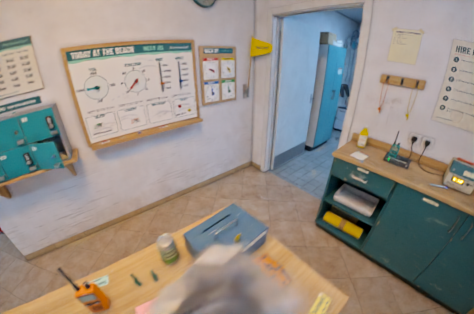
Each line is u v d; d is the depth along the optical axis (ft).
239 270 0.303
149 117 5.907
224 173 9.112
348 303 3.919
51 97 4.088
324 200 5.650
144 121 5.856
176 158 7.196
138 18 4.611
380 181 3.974
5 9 2.679
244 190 8.224
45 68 3.762
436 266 3.204
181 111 6.520
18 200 4.287
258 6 6.501
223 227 2.129
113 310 1.630
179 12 5.185
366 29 4.116
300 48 7.550
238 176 9.205
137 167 6.349
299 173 9.249
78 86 4.357
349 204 5.064
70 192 5.205
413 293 3.768
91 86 4.556
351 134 5.499
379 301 3.810
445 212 2.936
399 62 3.832
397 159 4.060
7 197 3.940
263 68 7.435
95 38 4.200
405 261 3.820
